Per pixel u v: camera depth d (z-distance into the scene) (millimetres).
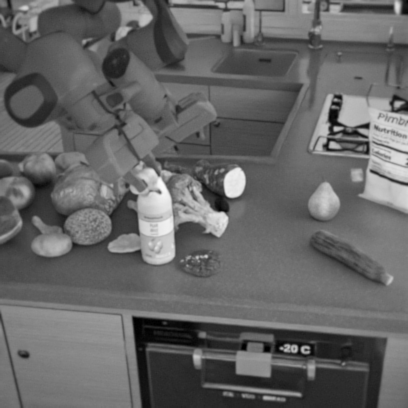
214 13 3001
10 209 1489
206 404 1438
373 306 1298
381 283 1362
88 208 1550
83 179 1609
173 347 1389
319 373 1340
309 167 1833
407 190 1567
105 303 1343
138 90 1162
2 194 1634
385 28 2815
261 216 1610
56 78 1139
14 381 1522
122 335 1395
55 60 1130
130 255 1479
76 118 1166
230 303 1296
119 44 1422
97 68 2023
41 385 1513
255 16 2946
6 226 1494
